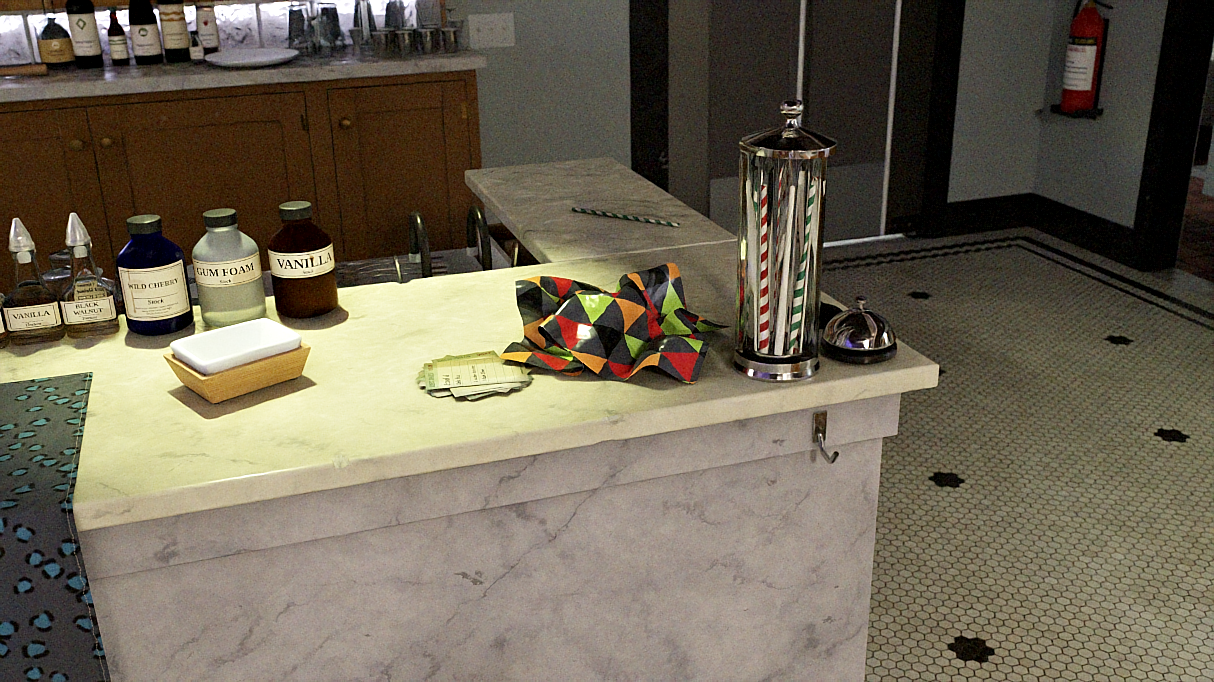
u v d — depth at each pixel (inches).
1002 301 165.21
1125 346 148.77
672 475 49.10
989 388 137.54
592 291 50.19
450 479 45.25
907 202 192.67
